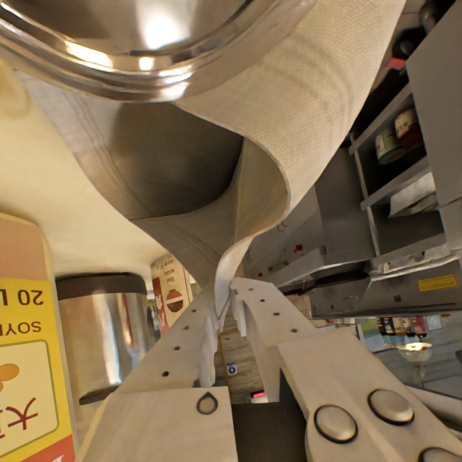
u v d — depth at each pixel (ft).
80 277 1.539
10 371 0.651
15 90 0.419
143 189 0.649
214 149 0.643
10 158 0.560
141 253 1.391
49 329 0.765
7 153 0.545
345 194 4.509
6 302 0.673
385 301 6.570
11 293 0.688
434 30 2.683
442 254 3.359
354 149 4.339
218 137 0.601
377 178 4.616
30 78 0.394
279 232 6.210
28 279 0.736
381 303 6.715
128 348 1.613
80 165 0.564
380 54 0.167
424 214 4.678
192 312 0.292
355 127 4.390
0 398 0.621
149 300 4.880
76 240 1.061
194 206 0.735
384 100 4.259
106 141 0.553
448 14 2.540
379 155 4.166
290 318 0.249
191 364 0.218
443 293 5.078
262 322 0.250
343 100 0.165
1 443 0.606
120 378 1.550
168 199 0.686
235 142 0.630
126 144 0.573
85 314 1.516
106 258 1.367
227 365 13.491
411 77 2.997
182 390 0.171
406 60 3.187
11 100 0.434
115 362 1.548
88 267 1.469
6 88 0.414
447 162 2.779
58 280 1.630
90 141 0.542
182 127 0.555
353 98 0.169
